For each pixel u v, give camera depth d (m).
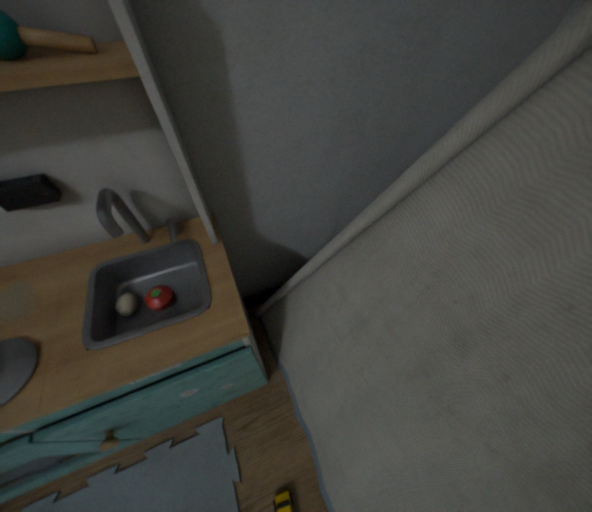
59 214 0.413
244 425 0.732
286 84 0.416
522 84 0.189
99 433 0.466
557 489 0.211
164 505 0.621
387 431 0.395
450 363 0.289
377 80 0.473
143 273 0.489
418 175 0.273
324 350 0.542
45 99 0.304
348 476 0.513
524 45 0.545
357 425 0.469
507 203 0.222
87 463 0.610
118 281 0.476
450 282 0.275
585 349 0.189
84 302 0.402
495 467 0.256
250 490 0.647
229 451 0.695
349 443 0.500
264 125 0.454
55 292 0.413
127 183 0.418
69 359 0.349
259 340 0.885
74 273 0.436
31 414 0.309
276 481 0.658
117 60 0.247
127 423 0.488
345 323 0.462
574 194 0.185
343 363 0.484
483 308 0.253
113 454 0.687
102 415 0.401
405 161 0.683
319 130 0.506
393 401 0.377
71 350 0.356
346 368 0.478
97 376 0.336
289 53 0.384
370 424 0.433
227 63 0.363
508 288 0.231
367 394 0.439
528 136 0.201
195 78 0.361
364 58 0.433
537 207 0.203
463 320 0.273
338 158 0.582
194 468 0.664
